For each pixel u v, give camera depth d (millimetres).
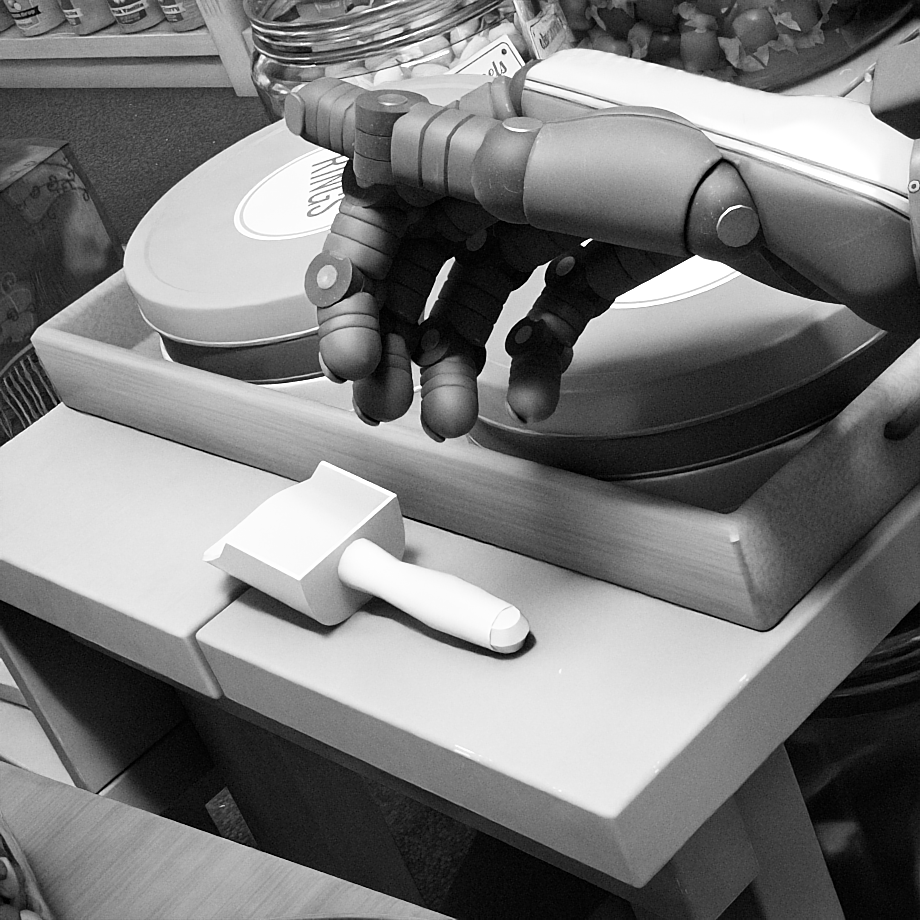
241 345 967
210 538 941
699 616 776
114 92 4046
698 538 748
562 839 743
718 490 803
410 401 730
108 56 3972
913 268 611
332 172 1044
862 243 610
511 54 1204
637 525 771
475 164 654
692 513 750
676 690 746
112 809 853
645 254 744
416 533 888
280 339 957
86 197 2619
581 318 758
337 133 687
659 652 767
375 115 670
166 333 1000
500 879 1591
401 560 875
